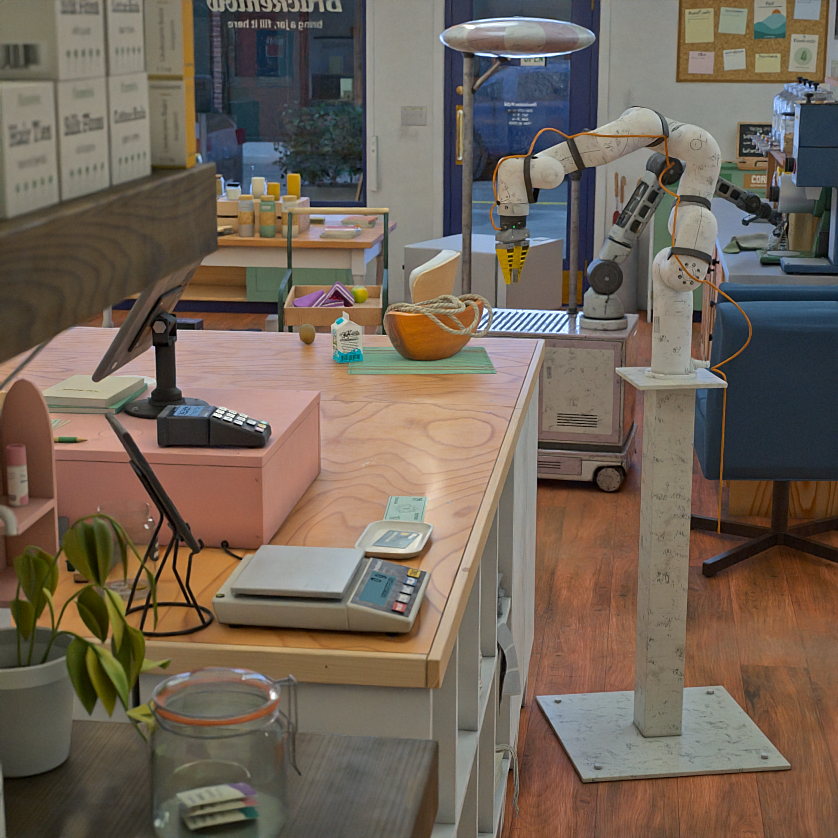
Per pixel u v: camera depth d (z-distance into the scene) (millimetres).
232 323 10393
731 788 4120
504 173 4020
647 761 4237
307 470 2994
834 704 4629
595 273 6621
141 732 1771
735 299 5382
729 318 5292
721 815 3980
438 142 10844
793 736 4421
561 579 5656
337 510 2875
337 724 2261
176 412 2685
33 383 1958
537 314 6997
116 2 1450
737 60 10508
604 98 10652
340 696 2252
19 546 2004
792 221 6707
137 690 2318
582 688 4734
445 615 2370
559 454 6684
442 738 2638
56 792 1755
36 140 1271
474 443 3333
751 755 4274
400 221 11005
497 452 3265
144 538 2679
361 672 2225
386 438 3371
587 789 4112
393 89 10822
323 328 10236
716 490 6736
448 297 4229
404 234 11020
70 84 1342
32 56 1311
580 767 4201
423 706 2240
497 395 3761
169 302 2908
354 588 2339
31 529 1997
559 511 6440
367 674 2225
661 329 4160
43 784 1773
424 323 4078
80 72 1361
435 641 2271
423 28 10713
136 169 1522
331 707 2257
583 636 5134
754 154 10553
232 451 2651
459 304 4189
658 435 4199
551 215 16392
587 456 6661
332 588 2294
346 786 1771
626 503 6550
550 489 6741
